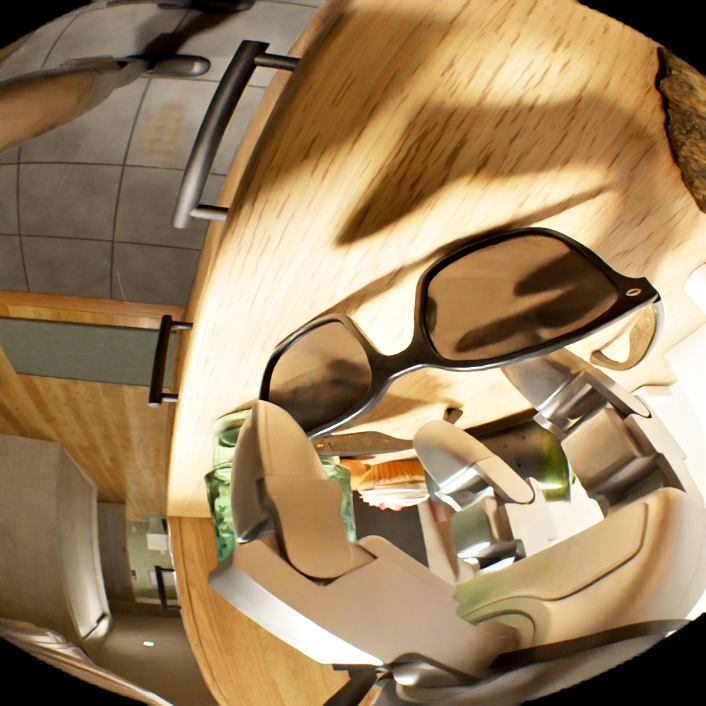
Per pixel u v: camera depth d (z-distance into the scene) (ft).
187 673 4.358
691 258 0.446
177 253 3.576
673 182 0.315
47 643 0.190
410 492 1.108
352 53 0.203
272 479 0.229
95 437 7.658
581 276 0.314
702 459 0.819
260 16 1.493
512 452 0.852
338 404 0.404
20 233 2.929
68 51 1.327
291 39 1.756
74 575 6.656
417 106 0.255
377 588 0.173
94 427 7.141
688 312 0.595
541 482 0.789
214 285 0.429
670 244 0.418
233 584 0.177
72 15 0.776
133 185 2.789
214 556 2.074
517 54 0.194
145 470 10.249
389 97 0.246
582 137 0.276
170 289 4.006
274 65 0.402
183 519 2.201
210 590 1.871
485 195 0.348
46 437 7.585
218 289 0.434
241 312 0.475
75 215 2.923
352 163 0.307
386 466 1.167
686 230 0.390
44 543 5.900
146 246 3.429
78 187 2.663
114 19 1.137
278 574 0.167
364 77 0.226
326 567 0.179
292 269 0.420
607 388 0.333
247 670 1.393
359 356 0.410
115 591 12.304
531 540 0.346
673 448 0.268
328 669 1.537
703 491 0.764
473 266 0.383
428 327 0.373
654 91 0.195
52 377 5.255
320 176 0.317
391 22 0.171
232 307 0.465
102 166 2.539
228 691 1.145
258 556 0.174
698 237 0.402
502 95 0.240
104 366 5.145
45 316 4.052
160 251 3.516
